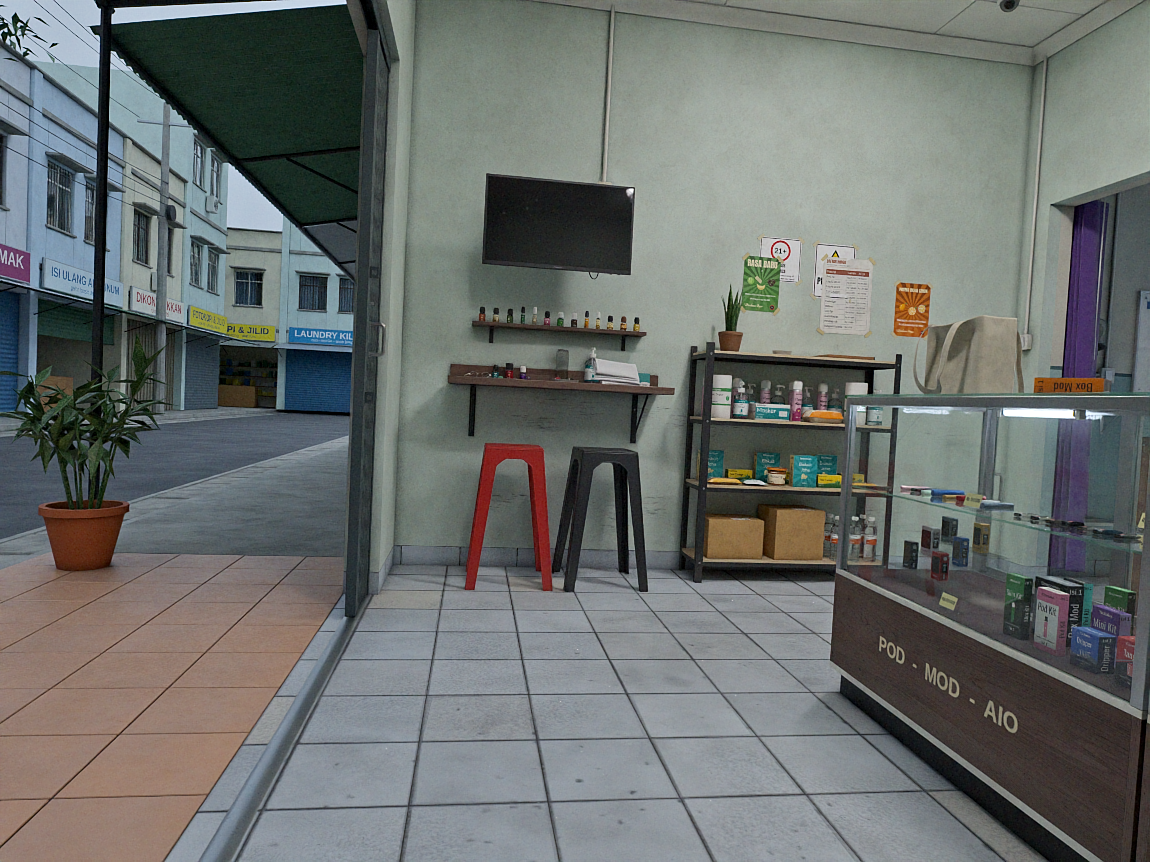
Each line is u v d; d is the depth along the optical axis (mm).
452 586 3455
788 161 4056
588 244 3633
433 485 3857
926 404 1934
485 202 3553
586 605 3245
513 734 1957
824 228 4104
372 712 2049
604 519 3996
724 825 1578
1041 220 4133
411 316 3802
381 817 1544
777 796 1709
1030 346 4162
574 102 3874
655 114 3939
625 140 3922
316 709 2050
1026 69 4237
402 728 1960
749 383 4081
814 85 4059
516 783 1708
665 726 2054
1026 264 4231
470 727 1986
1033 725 1525
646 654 2643
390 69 3152
